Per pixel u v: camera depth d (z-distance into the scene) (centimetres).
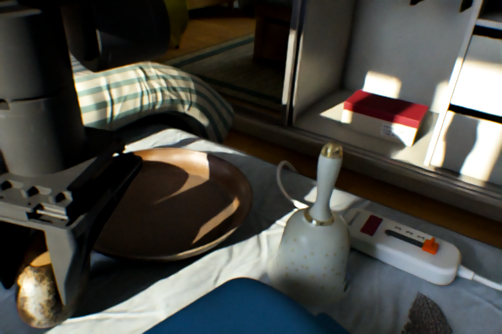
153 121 69.2
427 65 197.6
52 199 26.5
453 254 42.1
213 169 54.1
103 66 28.1
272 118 177.5
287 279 38.7
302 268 37.5
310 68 183.4
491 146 143.9
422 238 43.9
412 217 51.5
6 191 27.4
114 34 26.8
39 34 23.8
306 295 38.2
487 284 40.5
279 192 53.4
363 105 175.0
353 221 45.6
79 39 27.1
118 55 27.9
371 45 207.8
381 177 163.3
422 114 170.8
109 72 61.6
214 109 74.5
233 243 44.7
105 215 32.8
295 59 164.5
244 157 60.8
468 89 140.4
